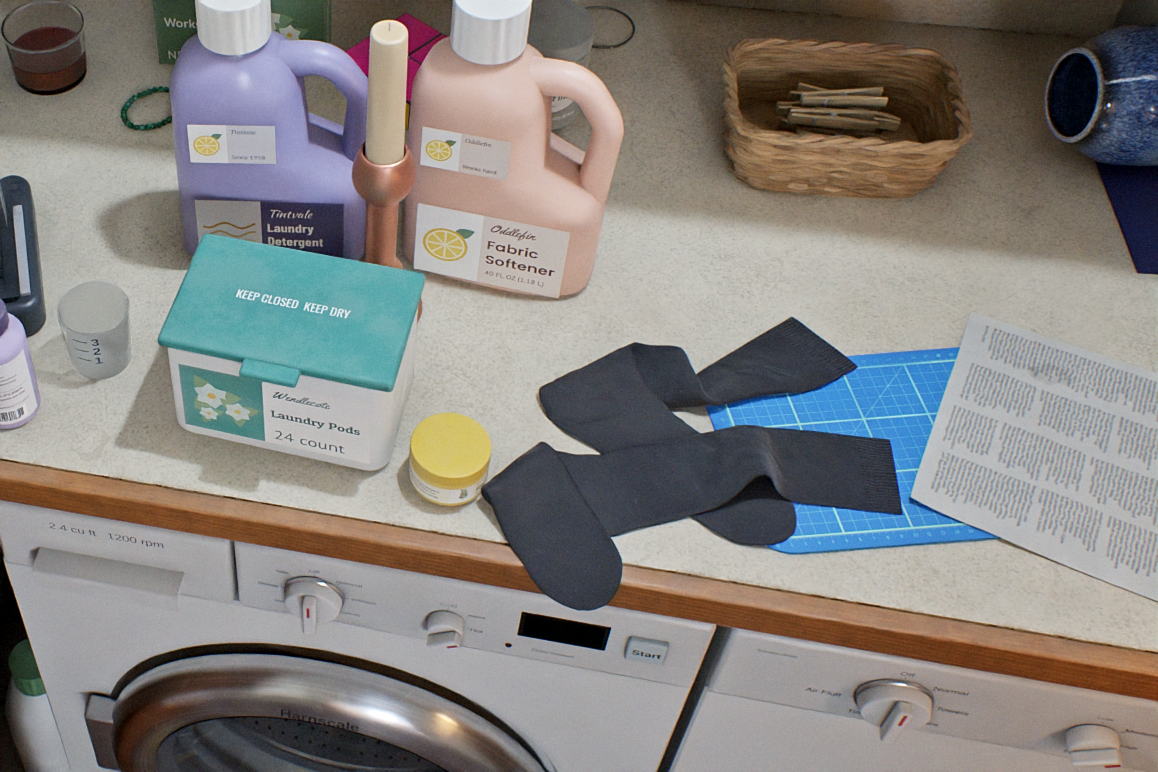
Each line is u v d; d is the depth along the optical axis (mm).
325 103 1394
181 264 1261
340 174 1172
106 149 1369
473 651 1195
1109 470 1059
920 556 1022
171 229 1291
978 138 1303
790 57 1310
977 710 1073
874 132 1279
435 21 1468
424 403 1142
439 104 1095
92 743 1459
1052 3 1368
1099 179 1259
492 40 1048
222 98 1108
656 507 1060
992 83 1352
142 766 1430
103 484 1109
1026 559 1015
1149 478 1052
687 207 1268
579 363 1159
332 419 1061
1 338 1086
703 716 1184
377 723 1239
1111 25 1370
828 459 1075
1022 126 1310
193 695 1293
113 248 1280
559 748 1287
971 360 1131
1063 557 1012
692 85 1377
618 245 1243
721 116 1345
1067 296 1173
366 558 1080
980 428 1088
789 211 1257
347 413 1050
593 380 1126
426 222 1180
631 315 1189
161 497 1098
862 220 1244
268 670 1260
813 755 1188
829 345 1149
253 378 1028
